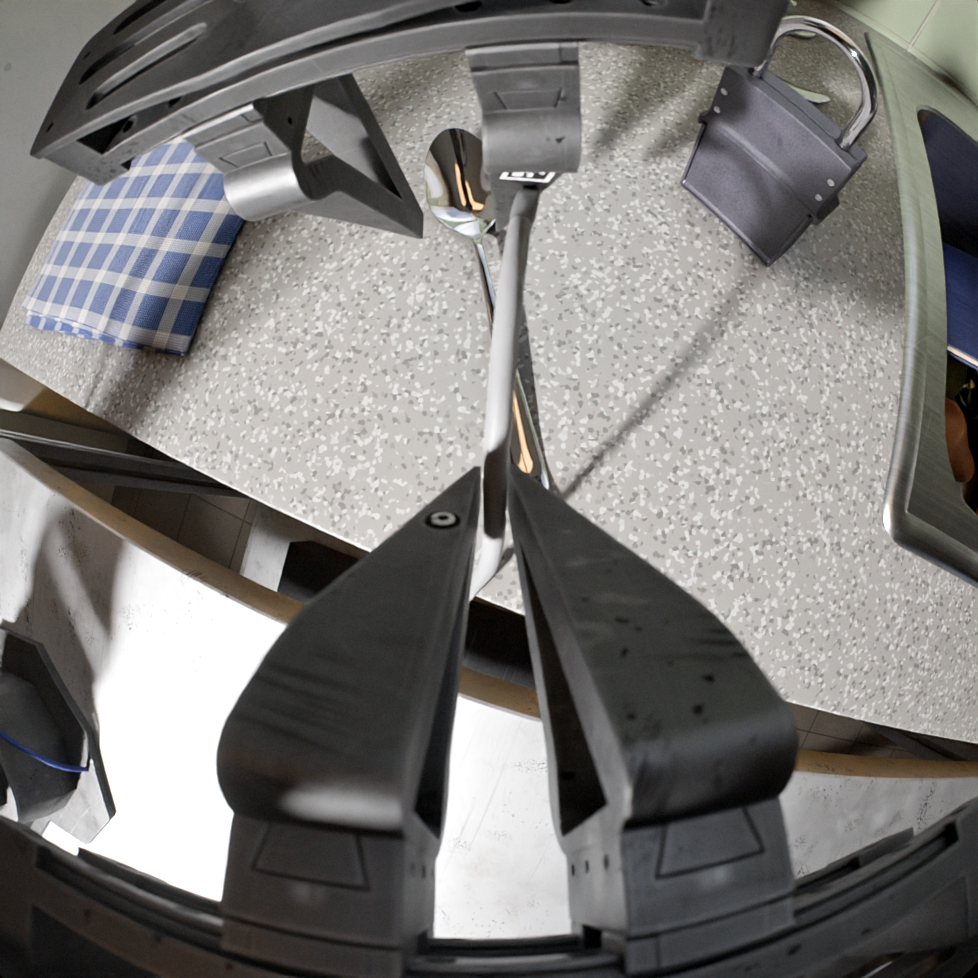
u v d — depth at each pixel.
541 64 0.063
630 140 0.215
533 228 0.215
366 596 0.062
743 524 0.195
